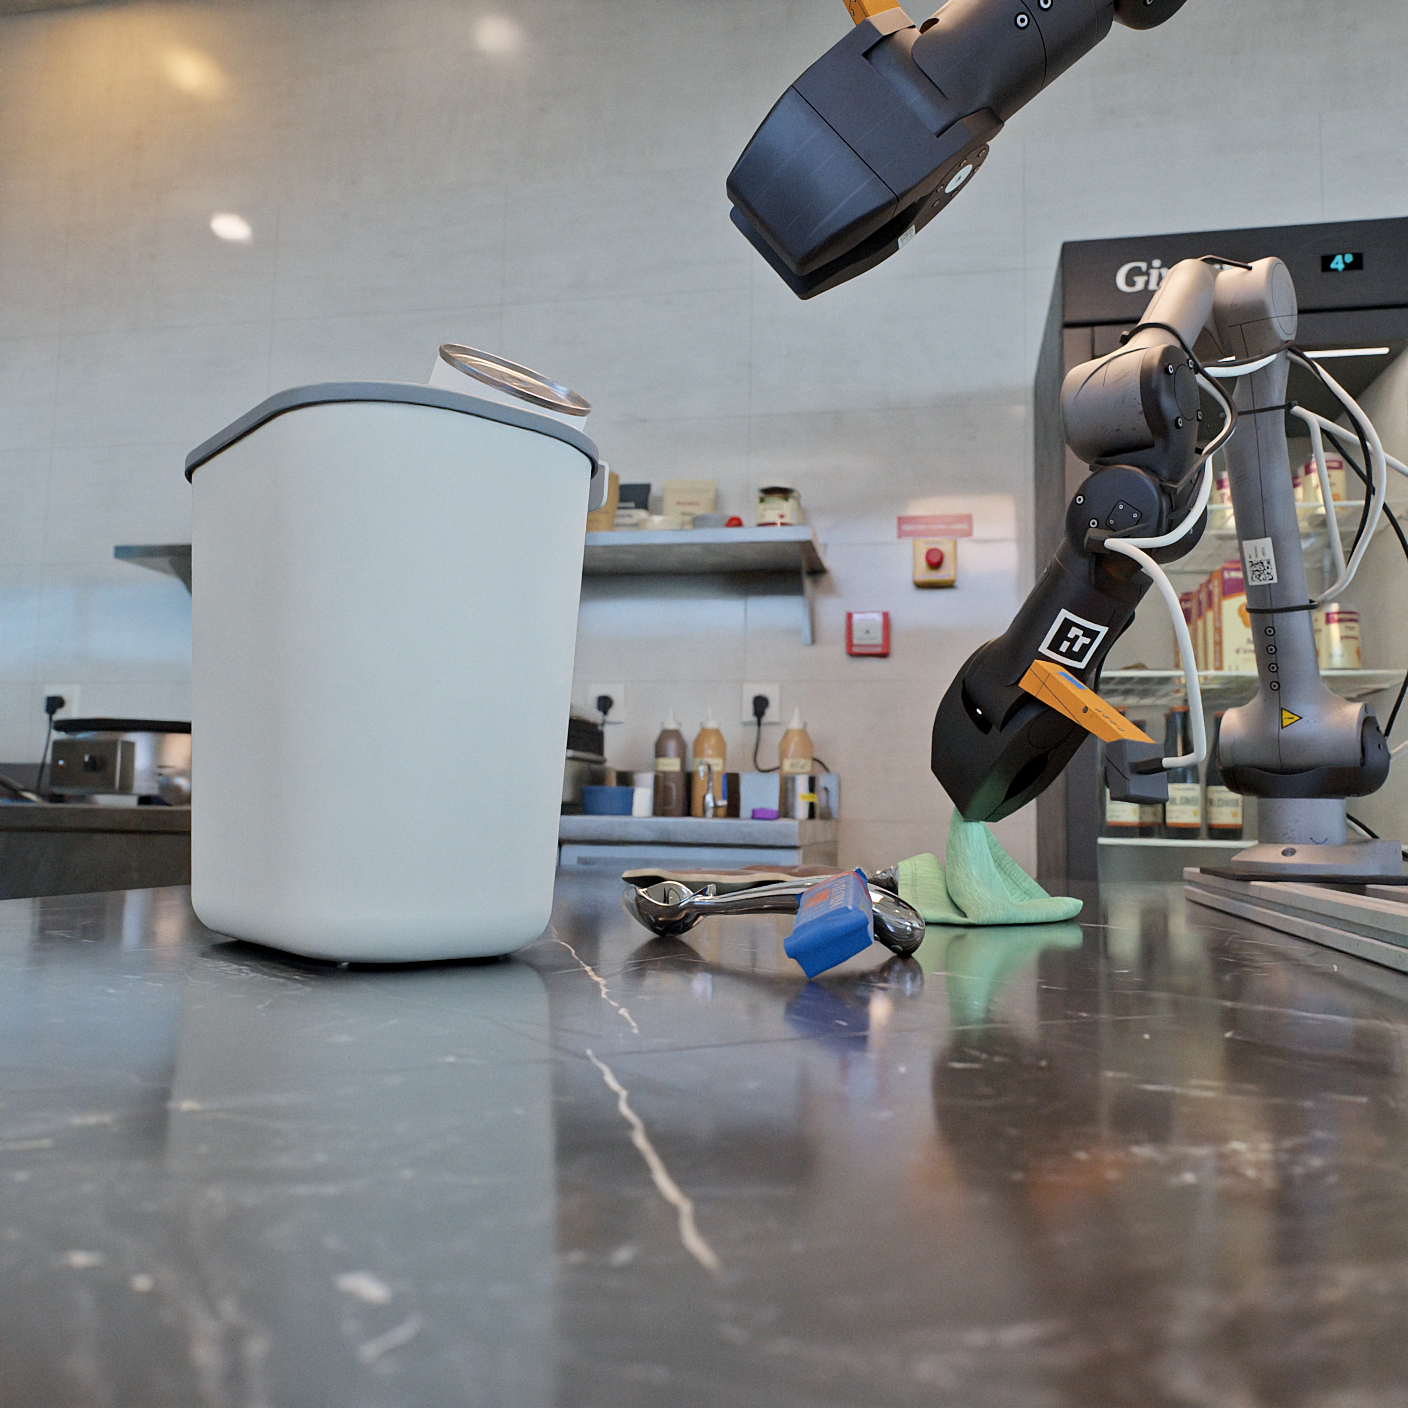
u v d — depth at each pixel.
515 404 0.564
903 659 2.522
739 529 2.311
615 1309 0.170
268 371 2.895
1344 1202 0.226
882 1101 0.299
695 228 2.713
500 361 0.630
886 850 2.489
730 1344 0.160
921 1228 0.207
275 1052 0.344
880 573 2.550
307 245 2.909
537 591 0.563
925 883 0.864
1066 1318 0.170
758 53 2.728
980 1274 0.186
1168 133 2.522
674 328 2.698
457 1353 0.155
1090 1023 0.423
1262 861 0.930
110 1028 0.376
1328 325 1.806
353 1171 0.233
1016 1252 0.196
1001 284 2.561
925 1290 0.179
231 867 0.577
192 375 2.936
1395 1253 0.199
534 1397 0.144
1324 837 0.927
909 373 2.581
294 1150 0.246
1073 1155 0.254
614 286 2.738
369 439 0.523
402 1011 0.418
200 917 0.618
